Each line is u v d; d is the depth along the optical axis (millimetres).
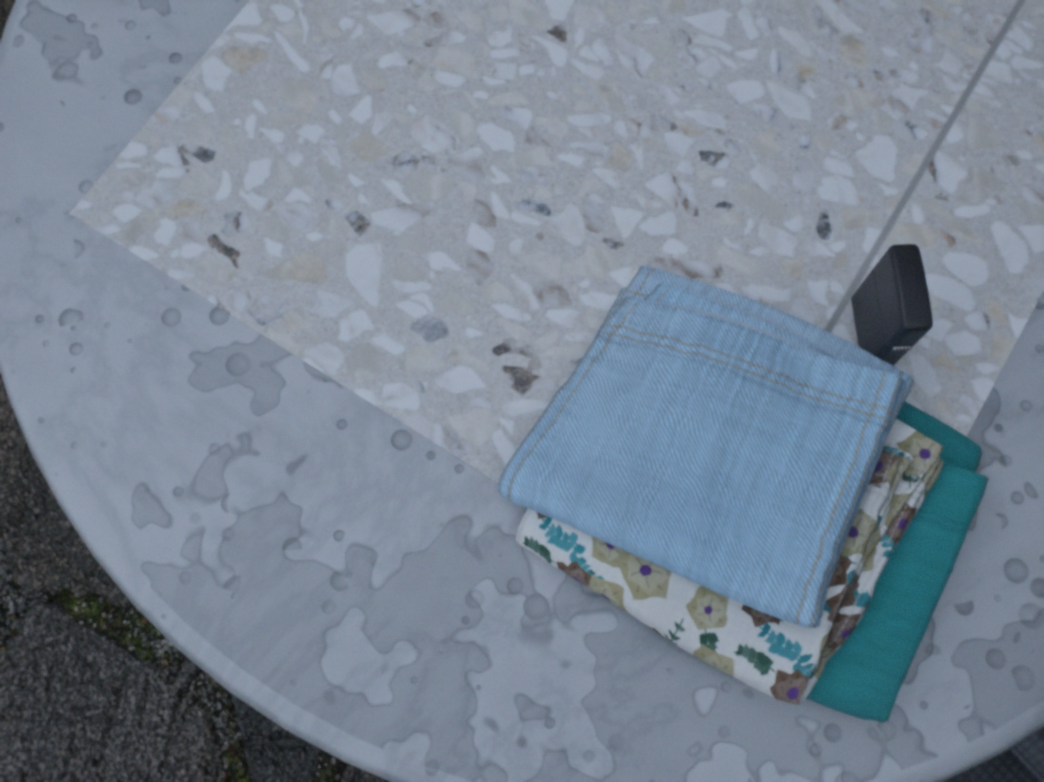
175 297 511
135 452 489
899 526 460
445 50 553
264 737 1162
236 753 1156
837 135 543
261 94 543
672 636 449
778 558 438
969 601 478
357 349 505
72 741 1156
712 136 542
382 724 457
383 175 531
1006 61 558
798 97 549
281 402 497
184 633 467
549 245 522
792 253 524
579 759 455
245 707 1170
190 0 559
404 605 472
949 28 563
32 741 1155
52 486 487
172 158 531
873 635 453
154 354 503
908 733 461
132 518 480
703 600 448
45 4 556
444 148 536
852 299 513
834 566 440
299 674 462
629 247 523
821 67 555
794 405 466
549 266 519
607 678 465
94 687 1173
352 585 474
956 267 524
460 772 452
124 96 542
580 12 561
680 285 509
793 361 475
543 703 461
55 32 552
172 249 517
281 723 462
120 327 506
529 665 465
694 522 444
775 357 475
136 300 510
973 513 468
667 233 525
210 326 507
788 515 447
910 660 451
